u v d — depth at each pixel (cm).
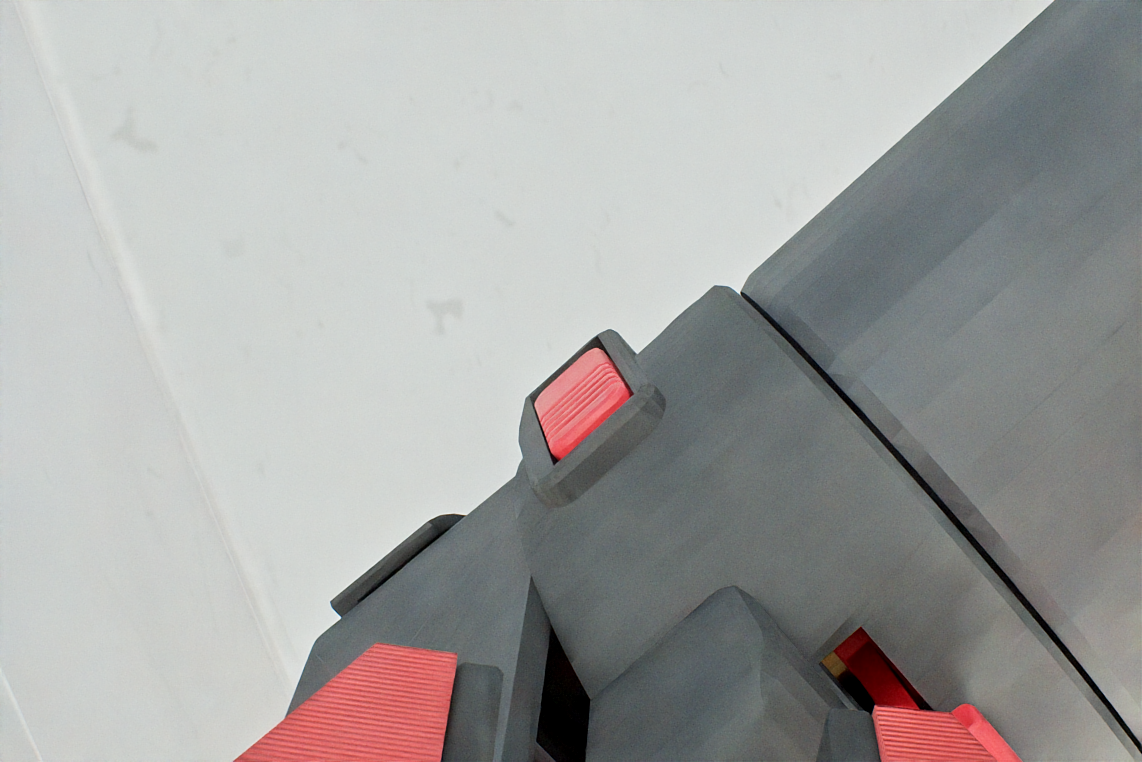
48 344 20.4
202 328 19.0
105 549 21.1
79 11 18.6
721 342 10.3
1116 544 9.3
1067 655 9.5
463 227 21.8
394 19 21.6
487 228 22.1
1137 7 10.0
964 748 7.2
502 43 22.7
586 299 23.0
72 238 19.2
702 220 24.8
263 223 19.8
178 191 19.1
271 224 19.9
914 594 9.2
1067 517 9.3
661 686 9.0
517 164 22.6
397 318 20.9
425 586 11.5
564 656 13.4
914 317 9.7
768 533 9.5
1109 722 9.5
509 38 22.8
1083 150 9.7
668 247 24.2
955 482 9.3
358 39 21.1
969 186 10.0
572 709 12.8
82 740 23.6
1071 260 9.4
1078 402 9.3
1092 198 9.5
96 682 22.6
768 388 9.8
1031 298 9.4
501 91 22.6
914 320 9.7
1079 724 9.4
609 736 8.9
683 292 24.3
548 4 23.4
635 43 24.5
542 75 23.1
